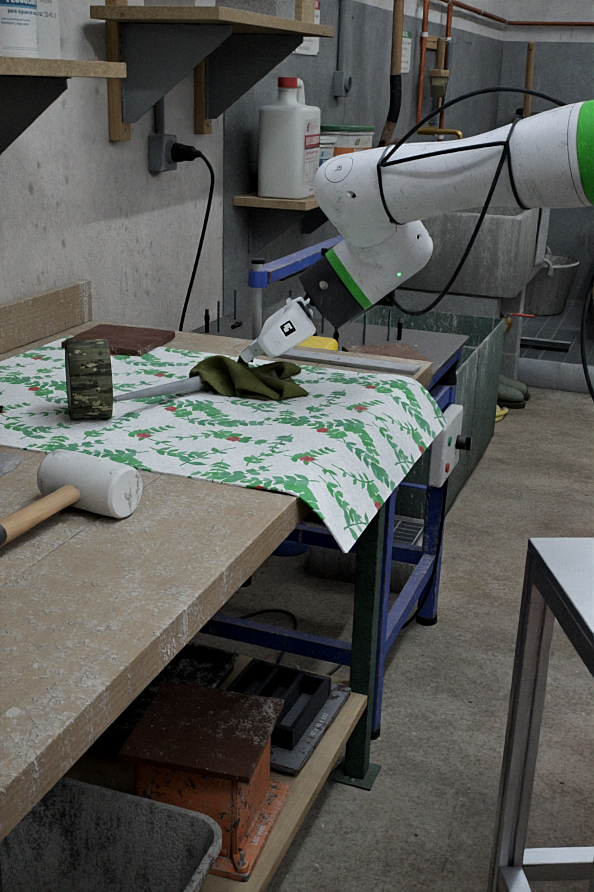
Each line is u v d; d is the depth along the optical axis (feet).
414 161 4.303
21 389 5.006
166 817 4.649
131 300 7.193
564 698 7.562
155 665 2.875
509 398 14.316
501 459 12.388
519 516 10.754
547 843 6.102
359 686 6.364
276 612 8.656
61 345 5.841
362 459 4.362
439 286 12.718
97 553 3.335
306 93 9.739
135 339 5.860
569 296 19.609
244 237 8.855
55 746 2.414
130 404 4.829
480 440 11.840
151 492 3.839
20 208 5.836
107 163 6.635
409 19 12.661
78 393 4.403
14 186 5.755
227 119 8.190
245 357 5.074
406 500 9.914
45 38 5.801
